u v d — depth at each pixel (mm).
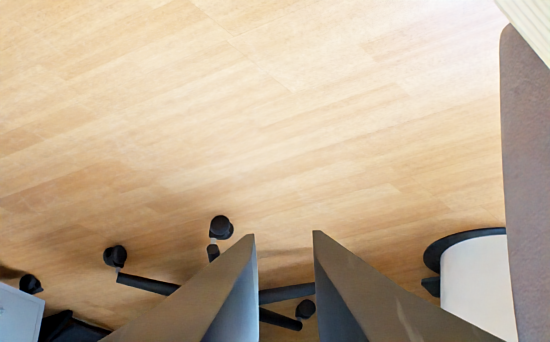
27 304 2571
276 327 2886
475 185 1984
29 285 2608
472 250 2161
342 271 152
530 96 944
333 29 1545
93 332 2904
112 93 1768
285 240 2306
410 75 1645
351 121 1794
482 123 1766
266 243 2330
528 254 878
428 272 2418
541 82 937
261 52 1617
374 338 123
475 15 1486
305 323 2834
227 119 1821
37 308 2595
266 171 1997
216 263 161
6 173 2095
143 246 2404
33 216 2289
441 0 1460
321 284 160
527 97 947
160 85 1732
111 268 2554
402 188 2020
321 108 1761
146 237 2352
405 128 1802
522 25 320
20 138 1948
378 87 1685
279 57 1626
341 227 2216
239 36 1580
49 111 1843
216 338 137
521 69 970
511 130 952
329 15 1513
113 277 2613
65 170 2061
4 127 1912
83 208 2228
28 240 2424
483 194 2017
